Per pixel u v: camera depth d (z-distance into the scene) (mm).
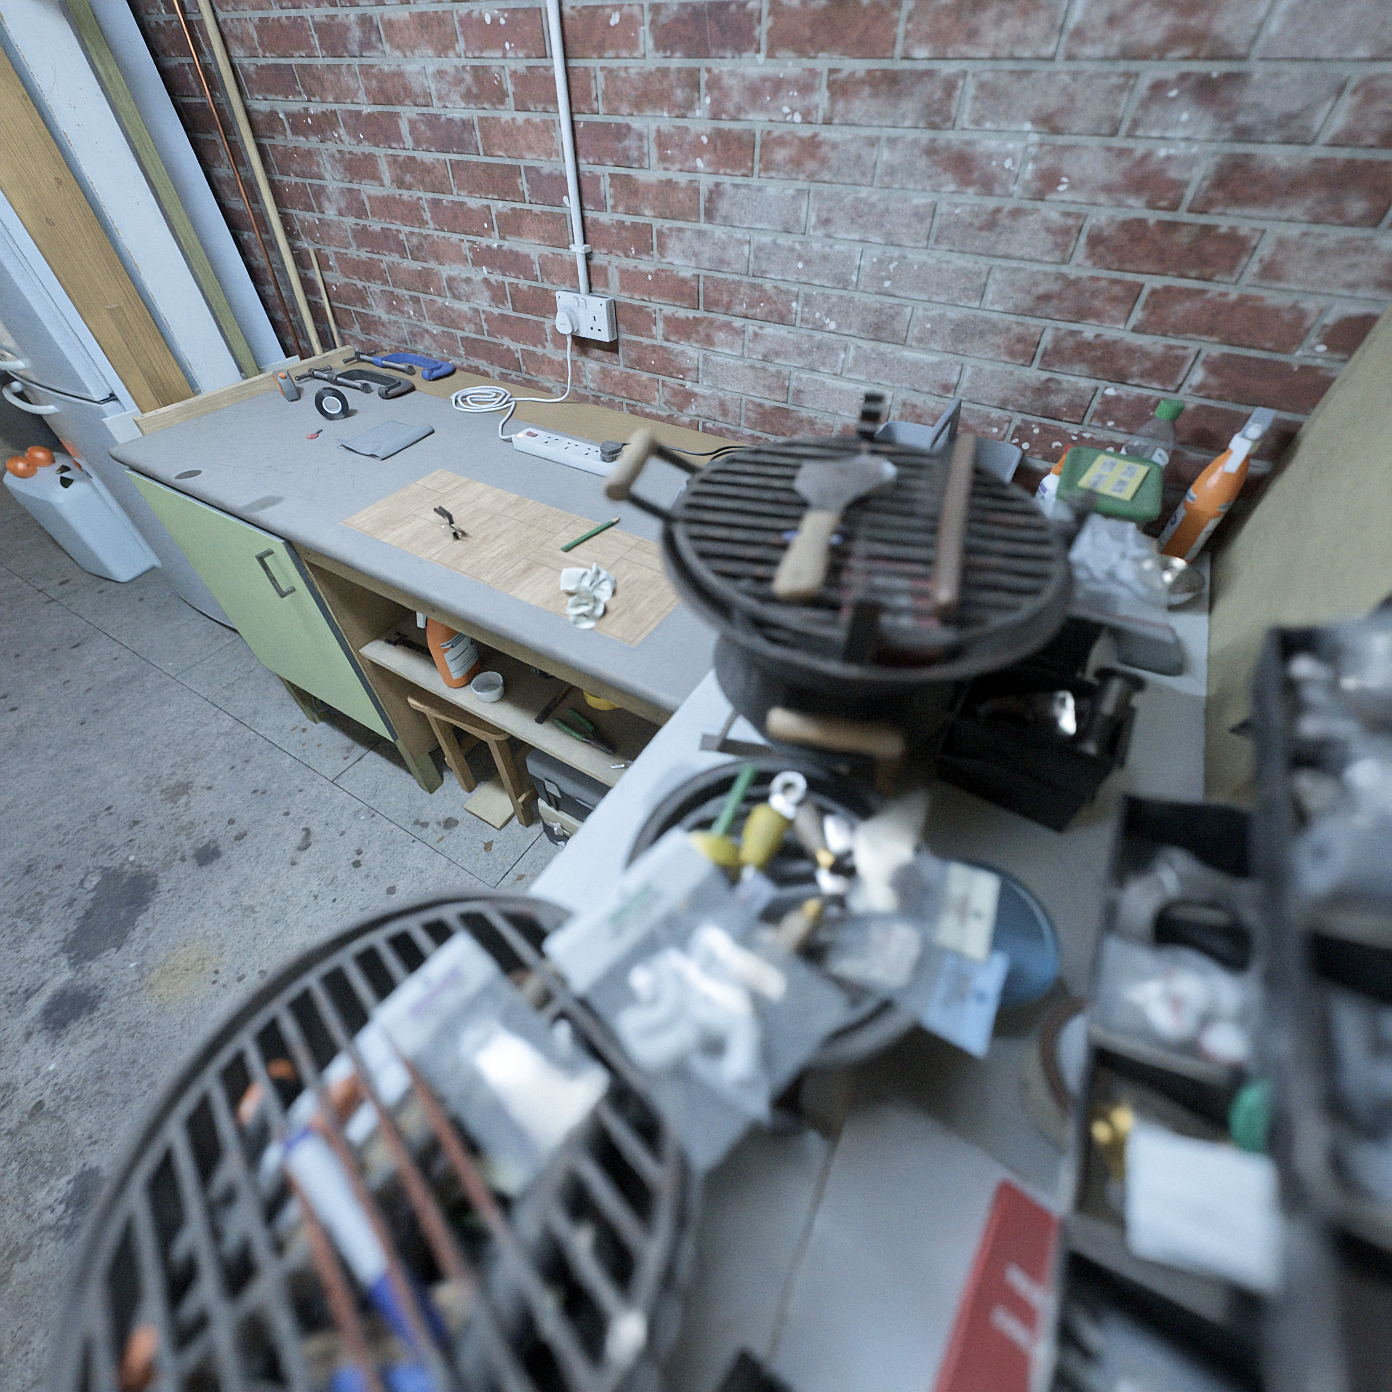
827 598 457
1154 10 771
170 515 1464
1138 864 494
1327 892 241
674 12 1019
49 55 1320
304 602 1362
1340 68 730
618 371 1510
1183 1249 295
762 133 1060
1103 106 842
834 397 1276
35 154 1356
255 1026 432
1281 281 857
